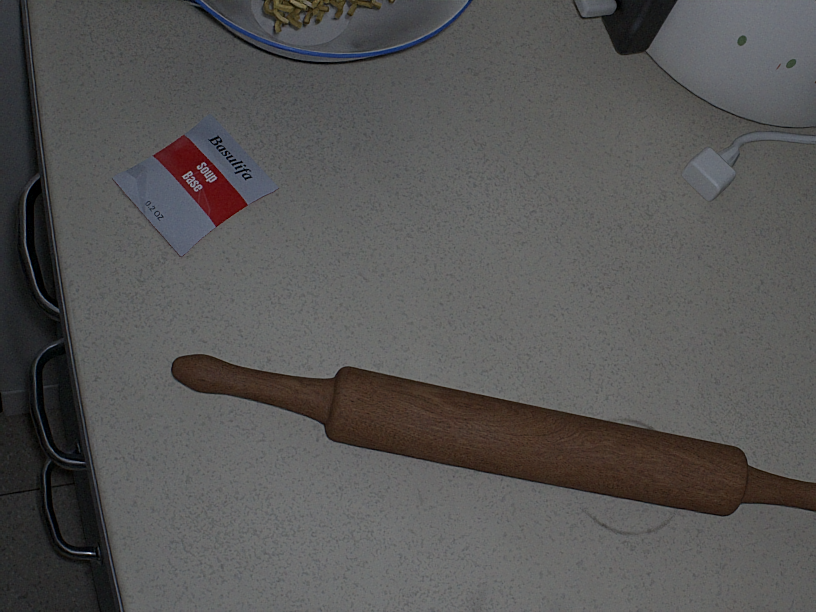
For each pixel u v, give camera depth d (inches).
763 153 34.54
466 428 26.32
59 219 26.71
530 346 29.42
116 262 26.75
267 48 27.52
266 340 27.21
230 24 26.51
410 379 26.76
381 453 26.97
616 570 27.60
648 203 32.44
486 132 31.72
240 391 25.53
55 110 27.82
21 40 36.25
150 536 24.37
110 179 27.57
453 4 29.26
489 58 32.82
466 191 30.73
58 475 58.26
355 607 25.23
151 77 29.11
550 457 26.82
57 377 56.03
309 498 25.95
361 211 29.48
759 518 29.40
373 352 27.98
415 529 26.45
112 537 24.10
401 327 28.49
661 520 28.53
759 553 28.98
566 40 33.98
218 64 29.92
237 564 24.77
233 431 26.01
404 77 31.63
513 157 31.66
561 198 31.60
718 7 31.24
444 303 29.15
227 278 27.53
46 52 28.39
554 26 34.06
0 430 58.13
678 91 34.51
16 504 56.83
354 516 26.12
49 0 29.03
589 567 27.42
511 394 28.69
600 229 31.58
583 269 30.87
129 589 23.73
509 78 32.74
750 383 31.03
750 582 28.57
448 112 31.60
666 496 27.69
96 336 25.84
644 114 33.73
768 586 28.67
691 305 31.48
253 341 27.09
